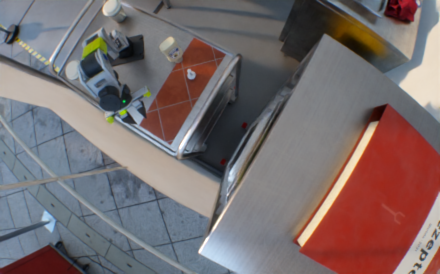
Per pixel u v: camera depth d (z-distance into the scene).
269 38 1.868
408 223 0.277
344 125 0.321
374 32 0.958
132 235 0.415
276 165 0.318
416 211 0.278
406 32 0.952
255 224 0.313
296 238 0.310
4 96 0.556
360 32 1.025
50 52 1.880
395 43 0.948
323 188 0.316
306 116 0.322
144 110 0.693
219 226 0.313
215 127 1.826
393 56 1.014
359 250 0.276
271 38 1.868
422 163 0.282
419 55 1.004
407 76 1.066
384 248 0.275
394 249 0.275
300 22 1.256
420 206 0.278
